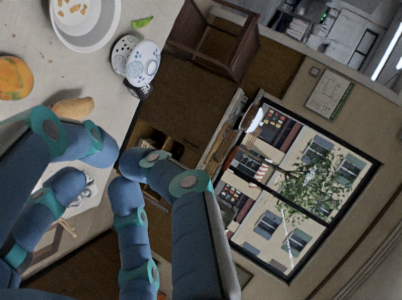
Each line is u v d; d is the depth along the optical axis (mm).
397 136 1791
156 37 606
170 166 82
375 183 1911
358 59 4564
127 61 460
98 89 524
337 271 2127
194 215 57
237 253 2468
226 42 2142
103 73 509
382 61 3434
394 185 1857
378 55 4026
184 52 1964
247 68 1952
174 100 1779
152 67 517
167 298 2856
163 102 1811
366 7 4107
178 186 70
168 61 1747
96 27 381
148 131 2210
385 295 1641
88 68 461
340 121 1939
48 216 89
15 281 64
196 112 1737
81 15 359
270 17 4399
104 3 363
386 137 1828
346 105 1902
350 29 4433
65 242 2072
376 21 4228
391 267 1759
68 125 64
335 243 2099
